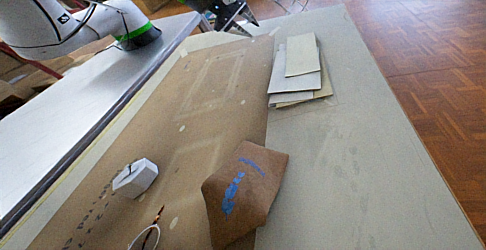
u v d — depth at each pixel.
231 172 0.372
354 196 0.353
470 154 0.929
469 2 1.836
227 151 0.456
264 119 0.496
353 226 0.329
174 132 0.530
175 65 0.777
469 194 0.837
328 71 0.580
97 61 0.910
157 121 0.573
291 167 0.402
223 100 0.576
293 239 0.332
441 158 0.928
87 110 0.662
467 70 1.259
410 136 0.407
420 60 1.373
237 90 0.595
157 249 0.367
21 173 0.541
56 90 0.792
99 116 0.627
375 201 0.344
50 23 0.633
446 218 0.322
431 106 1.109
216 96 0.595
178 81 0.693
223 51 0.785
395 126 0.425
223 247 0.339
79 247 0.403
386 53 1.479
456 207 0.329
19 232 0.454
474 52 1.363
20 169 0.551
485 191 0.840
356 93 0.503
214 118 0.533
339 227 0.331
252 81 0.611
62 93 0.768
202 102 0.589
